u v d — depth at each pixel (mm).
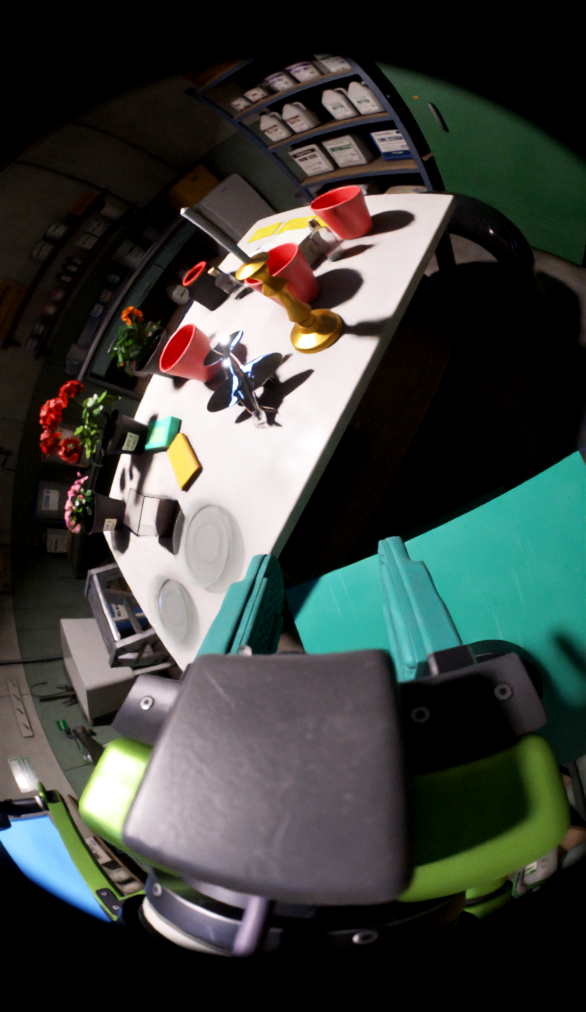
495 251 379
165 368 435
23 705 776
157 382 630
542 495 245
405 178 728
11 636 1127
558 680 186
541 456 732
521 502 262
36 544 1929
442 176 451
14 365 1223
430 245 258
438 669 51
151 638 914
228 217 1338
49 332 1334
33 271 841
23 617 1355
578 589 199
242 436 416
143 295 1421
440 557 317
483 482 868
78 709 1074
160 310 2016
